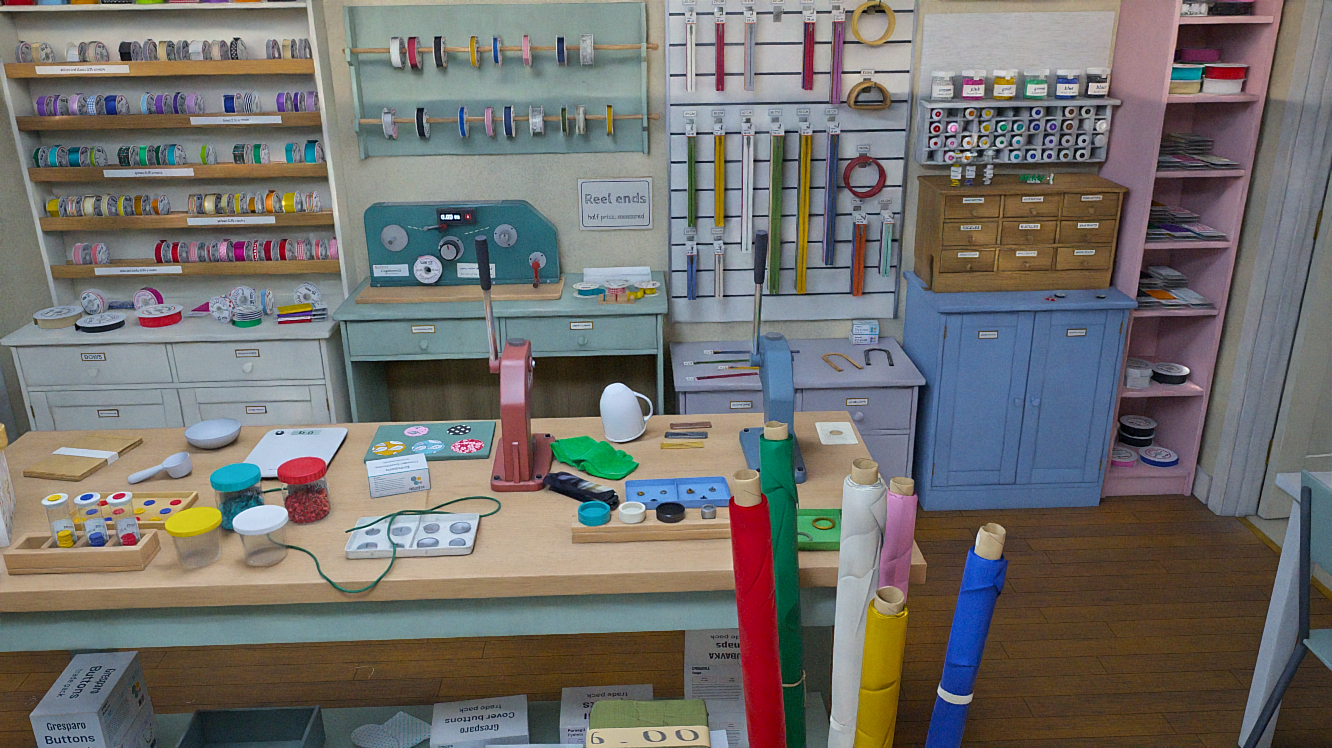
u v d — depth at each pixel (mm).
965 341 3489
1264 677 2445
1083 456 3660
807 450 2095
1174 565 3346
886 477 3654
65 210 3595
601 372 3934
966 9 3526
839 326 3915
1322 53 3093
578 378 3940
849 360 3676
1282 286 3351
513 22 3475
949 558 3404
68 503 1917
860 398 3541
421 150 3613
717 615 1745
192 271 3610
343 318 3354
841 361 3682
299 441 2123
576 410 3986
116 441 2145
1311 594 3180
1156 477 3779
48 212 3545
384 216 3502
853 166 3605
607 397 2110
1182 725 2630
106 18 3423
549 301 3454
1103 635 2994
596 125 3605
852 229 3751
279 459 2043
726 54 3531
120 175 3484
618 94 3571
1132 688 2769
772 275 3718
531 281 3589
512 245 3554
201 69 3374
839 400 3542
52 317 3413
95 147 3495
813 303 3860
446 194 3683
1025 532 3558
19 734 2650
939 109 3520
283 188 3642
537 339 3423
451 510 1873
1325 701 2710
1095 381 3559
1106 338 3498
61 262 3661
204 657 2947
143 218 3539
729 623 1752
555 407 3978
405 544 1753
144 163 3499
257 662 2922
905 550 1583
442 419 3978
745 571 1368
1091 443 3636
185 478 2009
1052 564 3361
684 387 3484
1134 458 3802
